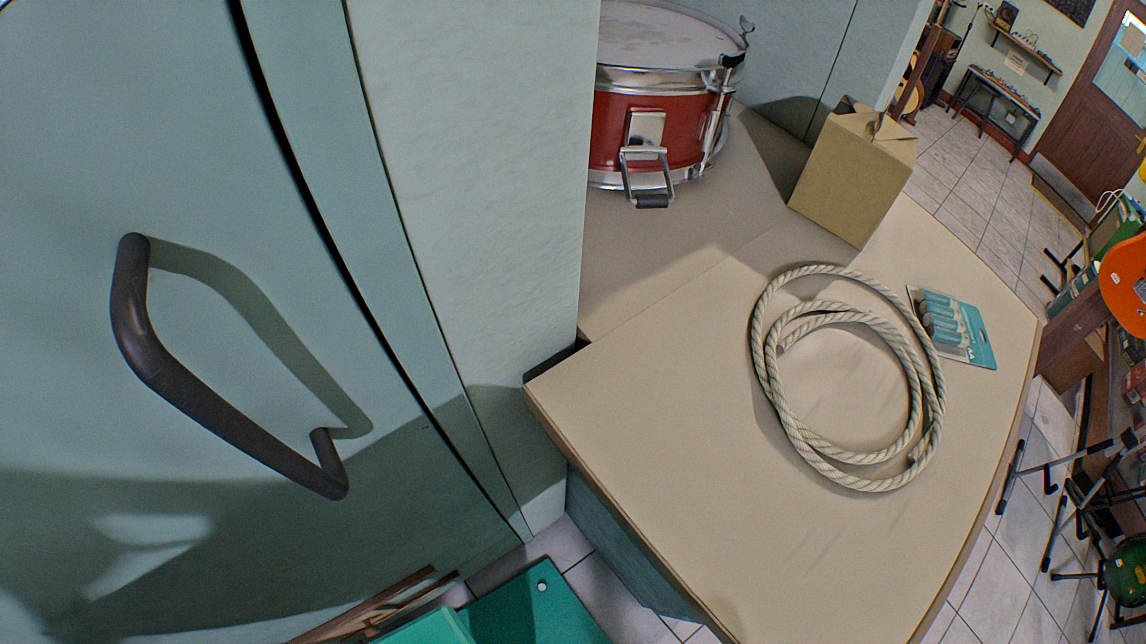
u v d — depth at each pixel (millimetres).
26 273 53
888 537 229
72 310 71
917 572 212
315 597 358
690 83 329
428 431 267
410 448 268
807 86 458
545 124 161
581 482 619
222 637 281
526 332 264
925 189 1951
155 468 126
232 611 258
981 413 285
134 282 70
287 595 309
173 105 68
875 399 291
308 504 231
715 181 431
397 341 187
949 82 2888
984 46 2397
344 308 156
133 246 75
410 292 172
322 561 304
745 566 222
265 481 188
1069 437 1077
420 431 261
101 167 61
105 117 55
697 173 420
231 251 107
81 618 115
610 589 865
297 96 91
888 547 224
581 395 284
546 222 204
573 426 271
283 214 113
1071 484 932
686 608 515
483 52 122
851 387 297
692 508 243
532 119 155
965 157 2346
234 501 179
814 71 438
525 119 153
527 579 856
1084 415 1112
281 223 115
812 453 257
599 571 889
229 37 69
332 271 141
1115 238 1141
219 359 126
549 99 153
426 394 233
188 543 169
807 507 244
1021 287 1576
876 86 384
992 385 302
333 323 157
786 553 226
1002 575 808
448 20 107
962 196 1988
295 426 179
